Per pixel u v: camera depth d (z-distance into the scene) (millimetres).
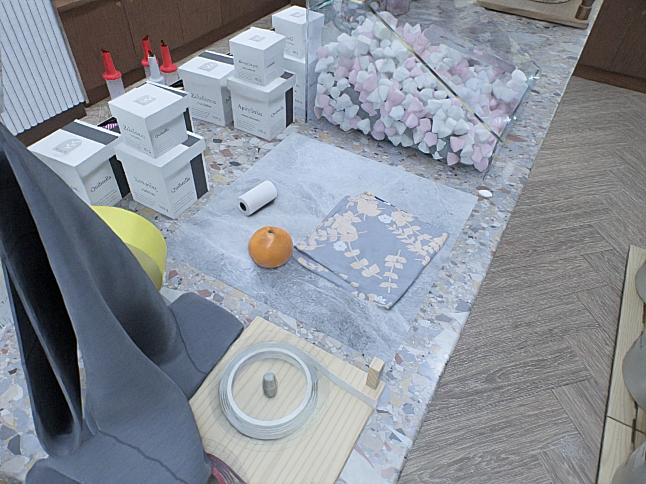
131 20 2727
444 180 778
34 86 2311
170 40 3040
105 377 331
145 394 356
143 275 419
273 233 600
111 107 606
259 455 439
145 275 426
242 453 439
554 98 1000
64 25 2392
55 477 401
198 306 543
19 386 493
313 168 787
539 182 2367
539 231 2103
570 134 2709
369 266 627
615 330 1730
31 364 330
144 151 632
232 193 733
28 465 438
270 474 427
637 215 2209
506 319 1748
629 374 1517
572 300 1825
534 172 2427
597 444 1425
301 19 836
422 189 757
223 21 3408
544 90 1025
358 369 507
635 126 2802
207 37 3369
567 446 1417
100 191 669
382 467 448
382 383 496
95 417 361
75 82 2497
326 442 449
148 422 372
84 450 364
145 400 360
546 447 1412
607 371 1606
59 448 360
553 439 1431
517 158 832
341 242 657
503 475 1350
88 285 297
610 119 2851
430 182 772
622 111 2929
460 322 573
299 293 595
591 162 2512
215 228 675
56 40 2332
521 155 839
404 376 518
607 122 2824
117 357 326
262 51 740
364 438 467
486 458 1383
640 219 2189
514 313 1769
